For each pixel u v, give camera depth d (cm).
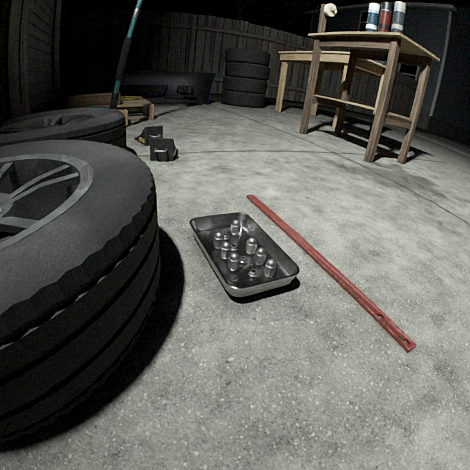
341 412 30.2
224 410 29.7
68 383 22.7
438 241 74.6
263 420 29.0
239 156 122.6
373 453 25.2
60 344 21.2
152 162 104.4
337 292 50.6
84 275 21.9
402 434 27.0
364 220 79.8
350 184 108.3
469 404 29.5
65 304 20.7
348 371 35.7
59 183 38.8
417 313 46.9
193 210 72.5
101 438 24.1
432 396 31.6
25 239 21.0
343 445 26.4
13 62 143.5
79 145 48.8
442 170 183.9
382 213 86.6
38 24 165.3
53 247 20.7
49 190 38.4
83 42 404.9
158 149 104.0
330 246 64.6
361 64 231.6
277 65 605.6
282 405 30.9
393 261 61.9
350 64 184.1
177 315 42.0
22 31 132.9
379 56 160.0
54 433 22.9
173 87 335.3
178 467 23.1
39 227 25.4
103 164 40.9
